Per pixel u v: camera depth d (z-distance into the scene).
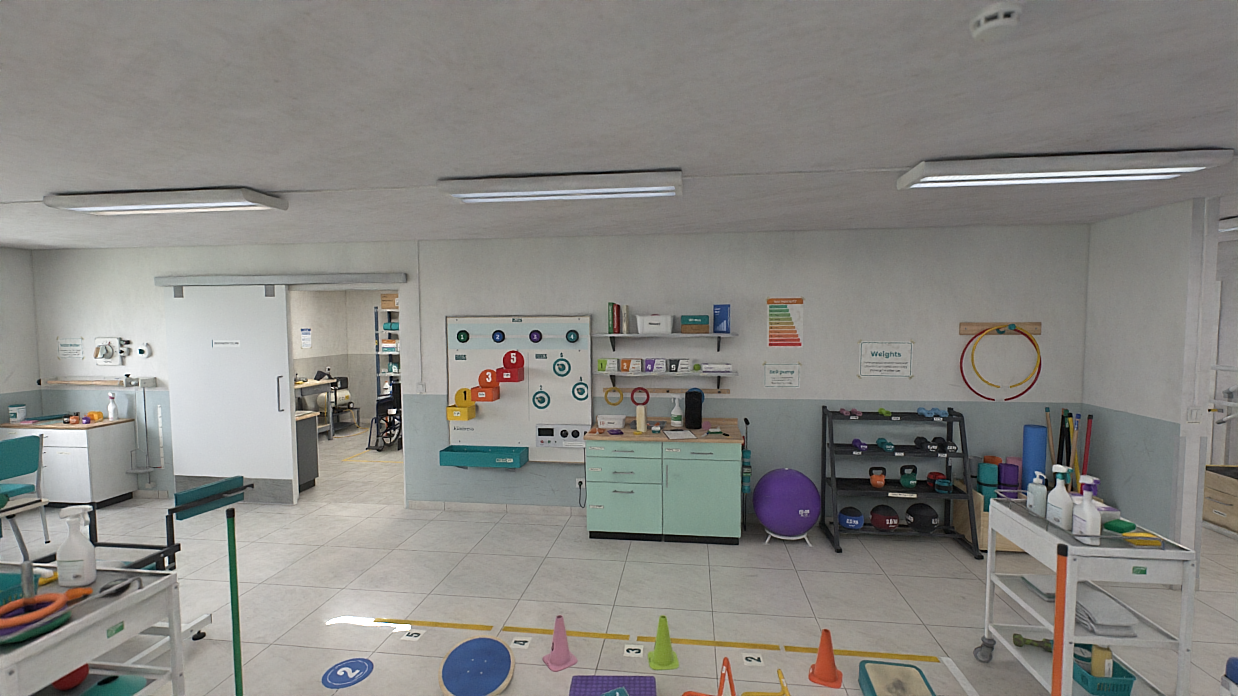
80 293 5.258
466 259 4.747
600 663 2.705
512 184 2.658
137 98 1.735
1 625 1.460
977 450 4.308
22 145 2.189
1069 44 1.423
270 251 4.979
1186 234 3.311
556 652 2.687
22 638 1.485
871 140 2.182
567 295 4.653
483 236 4.617
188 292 5.043
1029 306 4.198
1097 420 4.034
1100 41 1.409
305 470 5.496
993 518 2.620
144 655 2.633
